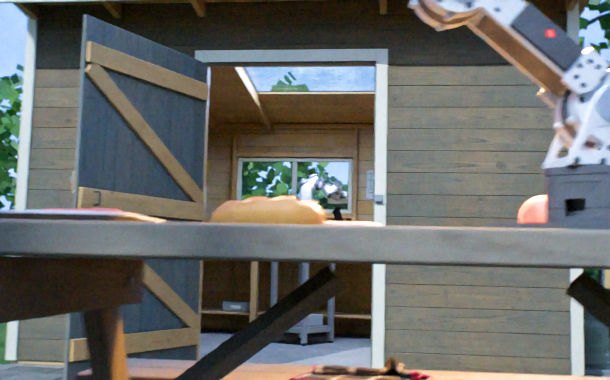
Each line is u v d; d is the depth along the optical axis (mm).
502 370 4559
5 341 6228
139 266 1516
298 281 6987
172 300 4527
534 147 4678
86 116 3982
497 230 774
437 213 4704
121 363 1551
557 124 903
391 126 4797
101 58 4061
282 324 1144
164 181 4526
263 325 1142
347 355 5809
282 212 914
